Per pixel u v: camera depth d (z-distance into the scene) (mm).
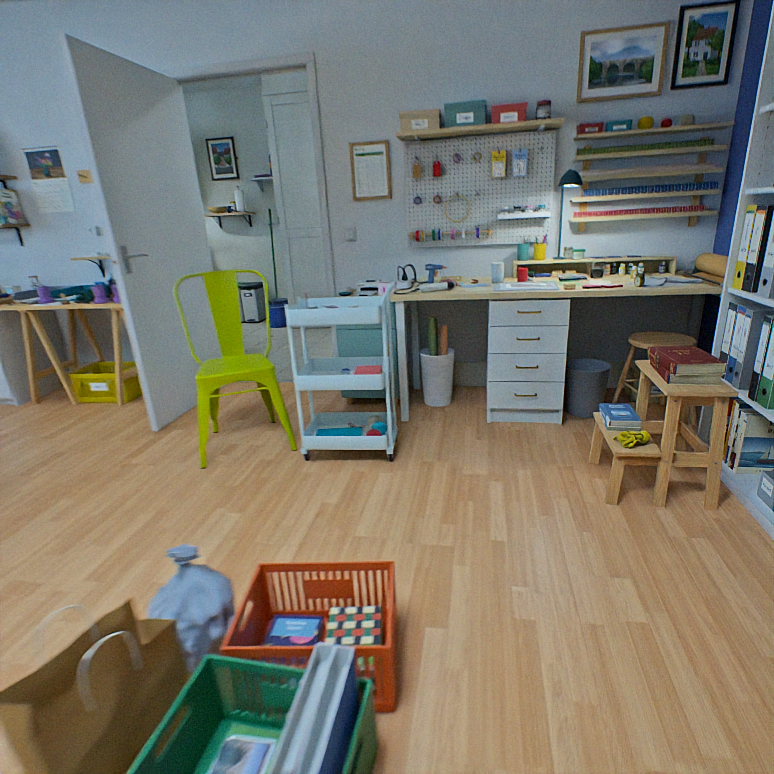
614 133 2635
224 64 2983
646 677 1262
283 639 1368
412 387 3448
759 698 1194
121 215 2614
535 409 2733
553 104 2763
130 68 2668
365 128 2978
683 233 2867
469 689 1257
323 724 931
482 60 2752
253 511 2082
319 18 2823
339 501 2119
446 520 1948
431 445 2579
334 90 2937
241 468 2450
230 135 5551
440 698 1238
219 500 2179
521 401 2711
